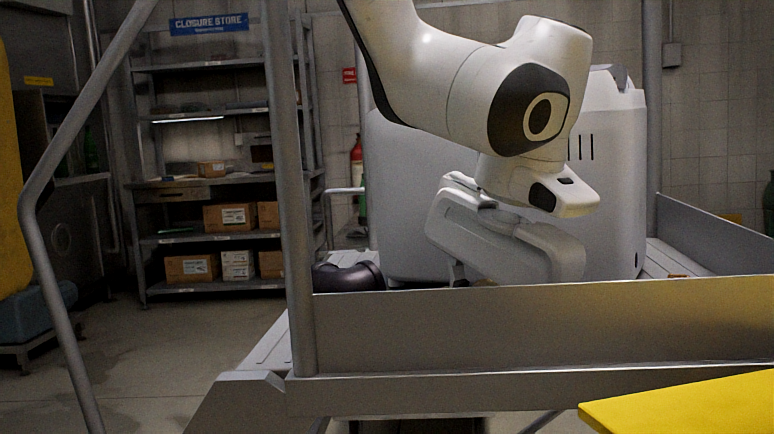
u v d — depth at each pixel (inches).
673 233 44.81
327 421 46.59
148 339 165.41
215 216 193.88
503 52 24.08
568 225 33.51
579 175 32.85
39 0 162.14
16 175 149.67
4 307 143.61
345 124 204.56
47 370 148.08
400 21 24.16
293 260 25.71
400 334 26.29
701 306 25.21
